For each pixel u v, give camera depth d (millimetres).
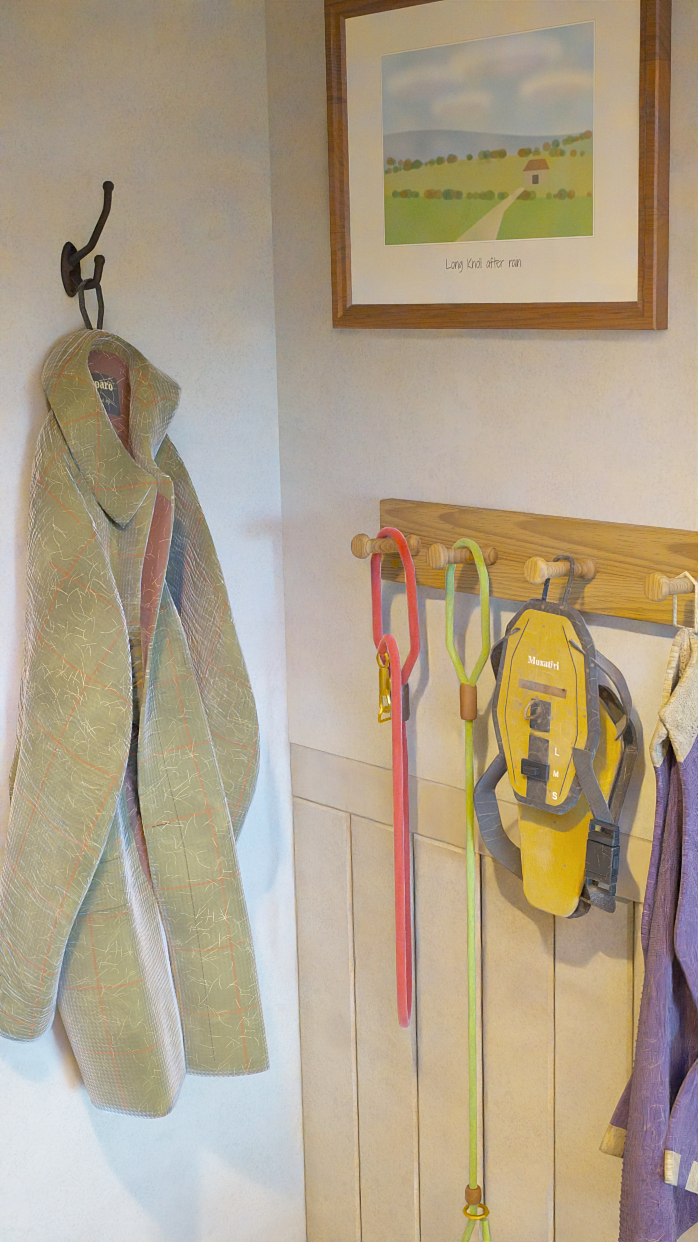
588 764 1596
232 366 1929
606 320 1587
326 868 2047
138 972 1766
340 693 1979
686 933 1535
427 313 1759
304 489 1971
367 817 1978
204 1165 2057
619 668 1666
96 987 1771
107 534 1764
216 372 1914
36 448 1725
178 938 1848
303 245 1908
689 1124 1573
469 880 1778
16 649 1778
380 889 1980
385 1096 2031
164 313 1854
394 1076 2013
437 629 1845
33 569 1722
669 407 1575
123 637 1733
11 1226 1869
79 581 1711
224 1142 2075
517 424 1715
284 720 2054
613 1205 1783
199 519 1795
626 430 1616
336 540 1943
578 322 1612
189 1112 2029
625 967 1720
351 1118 2085
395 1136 2028
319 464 1945
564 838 1666
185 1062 1886
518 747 1660
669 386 1572
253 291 1936
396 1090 2014
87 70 1748
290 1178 2162
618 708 1634
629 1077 1742
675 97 1519
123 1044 1776
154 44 1801
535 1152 1857
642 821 1675
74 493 1706
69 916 1722
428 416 1805
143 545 1745
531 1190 1871
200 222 1872
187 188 1854
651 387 1587
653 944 1569
